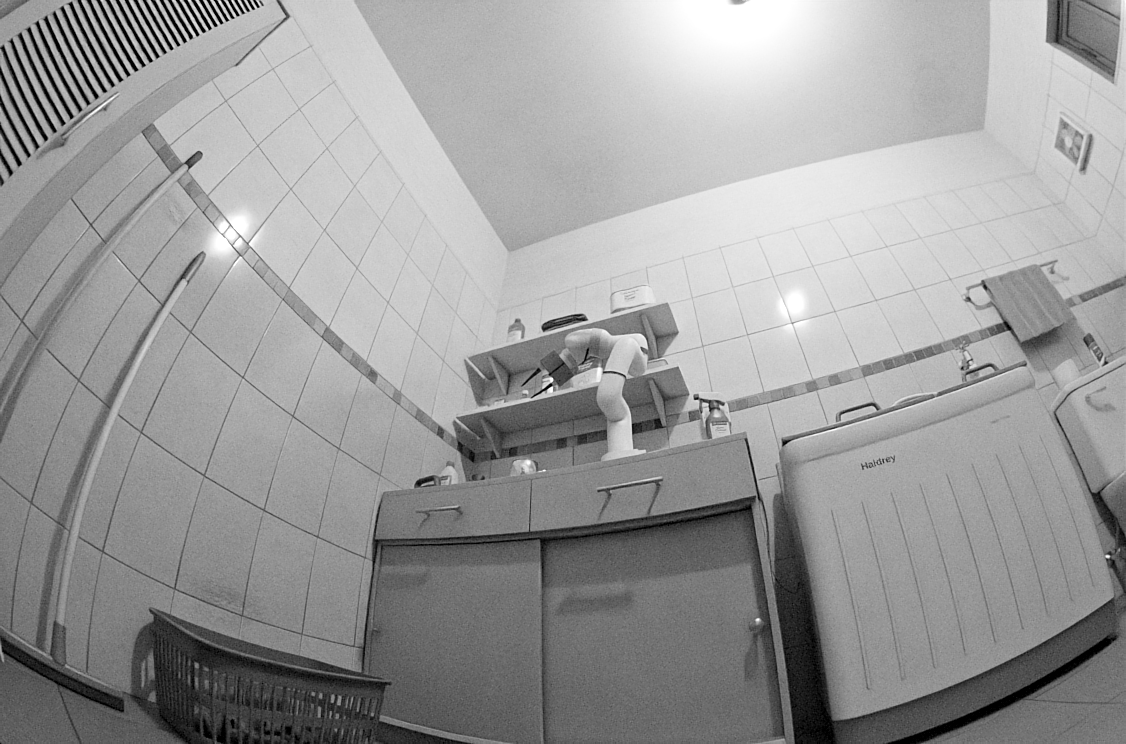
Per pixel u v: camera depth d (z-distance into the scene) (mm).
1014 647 545
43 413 359
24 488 262
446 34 1897
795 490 1004
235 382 934
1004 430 851
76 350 474
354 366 1425
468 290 2357
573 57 2068
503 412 1895
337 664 909
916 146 2383
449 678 920
